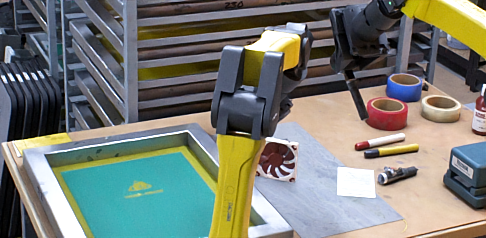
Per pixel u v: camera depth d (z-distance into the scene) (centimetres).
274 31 148.7
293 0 235.8
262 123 128.0
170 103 227.7
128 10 209.9
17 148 200.0
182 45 225.5
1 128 320.2
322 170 198.8
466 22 142.2
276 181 193.0
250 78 132.8
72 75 280.1
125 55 215.3
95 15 245.0
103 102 257.1
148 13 218.4
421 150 211.3
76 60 278.8
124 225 173.5
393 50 254.2
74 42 270.5
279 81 129.7
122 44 218.9
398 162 204.8
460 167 189.0
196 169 196.2
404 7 149.3
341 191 190.4
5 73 330.2
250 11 228.0
